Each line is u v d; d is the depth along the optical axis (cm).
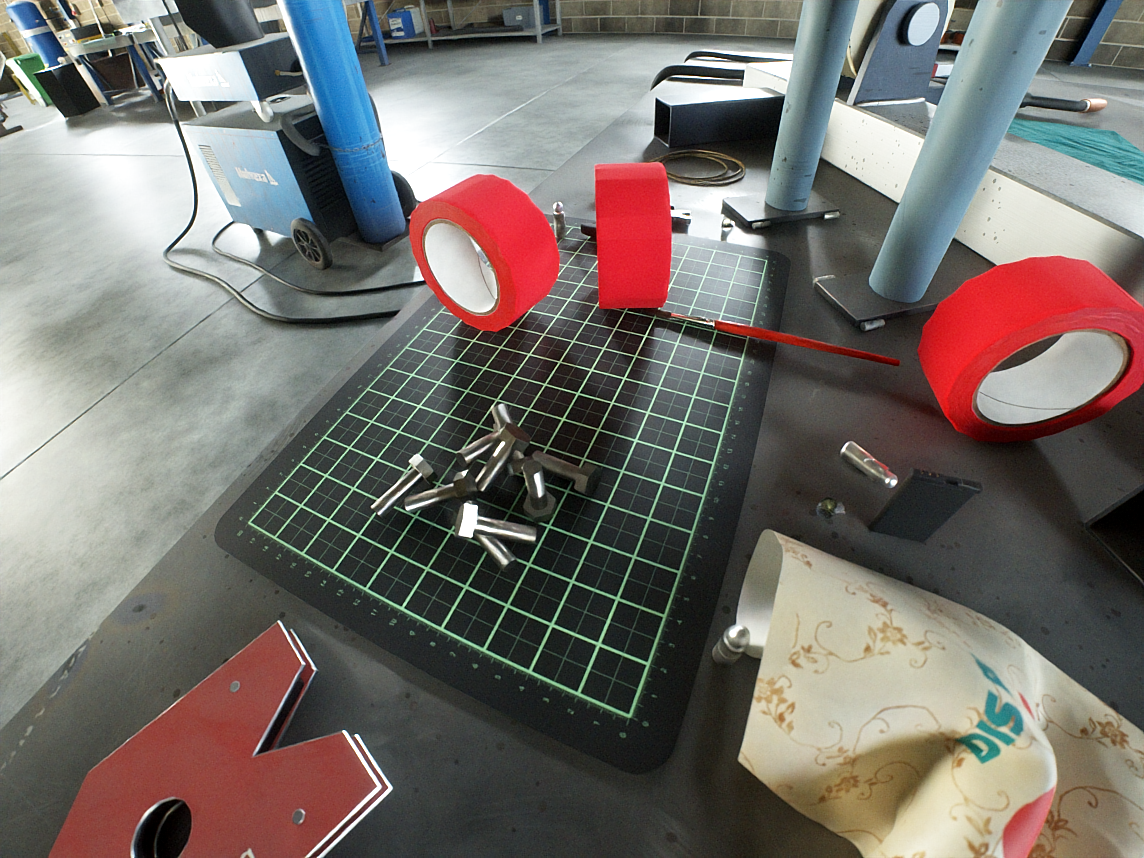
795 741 15.6
